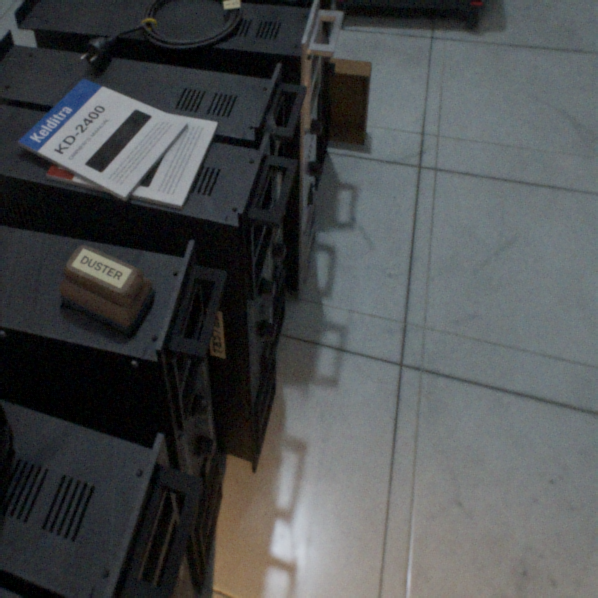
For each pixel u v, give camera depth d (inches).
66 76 44.13
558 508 41.89
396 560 41.07
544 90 68.12
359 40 77.95
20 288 32.49
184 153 36.94
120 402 31.48
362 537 42.18
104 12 49.04
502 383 47.82
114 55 47.34
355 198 61.48
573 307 51.18
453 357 49.65
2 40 46.24
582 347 48.90
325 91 59.38
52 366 31.55
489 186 60.42
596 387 46.76
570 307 51.21
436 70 72.46
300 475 45.26
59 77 44.15
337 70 62.67
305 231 51.39
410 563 40.87
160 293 31.23
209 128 38.10
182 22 46.78
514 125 65.27
